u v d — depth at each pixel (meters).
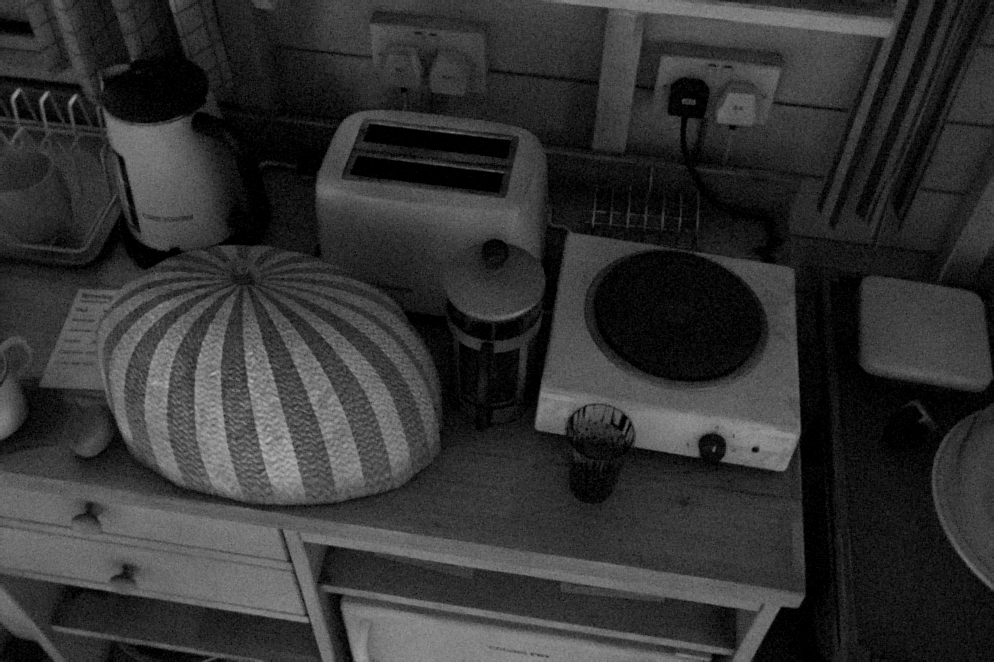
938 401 1.262
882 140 1.167
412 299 1.143
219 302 0.903
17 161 1.208
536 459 1.064
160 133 1.090
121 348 0.932
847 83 1.221
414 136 1.125
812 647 1.495
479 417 1.003
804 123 1.275
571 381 1.029
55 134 1.268
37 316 1.177
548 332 1.178
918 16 1.057
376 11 1.244
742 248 1.275
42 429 1.075
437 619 1.250
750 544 1.004
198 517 1.103
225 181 1.179
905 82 1.106
